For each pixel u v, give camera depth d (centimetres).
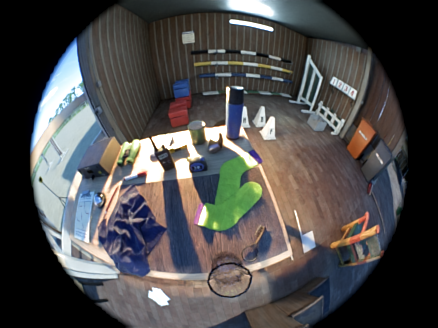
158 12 74.1
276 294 47.7
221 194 41.7
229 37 187.0
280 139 174.4
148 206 37.2
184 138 62.0
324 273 46.1
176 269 24.4
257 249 28.1
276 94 312.3
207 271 24.7
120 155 49.0
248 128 190.9
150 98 222.0
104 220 30.1
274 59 239.5
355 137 133.3
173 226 34.0
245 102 262.0
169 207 38.3
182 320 27.9
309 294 28.6
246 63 238.3
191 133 52.7
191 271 24.4
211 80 284.0
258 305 42.2
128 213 33.8
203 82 284.3
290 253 26.3
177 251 28.5
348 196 99.3
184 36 168.0
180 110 176.9
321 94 225.1
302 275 55.0
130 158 48.4
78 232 20.3
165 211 37.2
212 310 41.4
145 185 43.6
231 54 228.7
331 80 166.5
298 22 90.4
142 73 165.2
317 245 72.3
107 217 31.8
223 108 238.2
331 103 200.3
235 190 42.6
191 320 29.6
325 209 96.7
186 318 30.9
